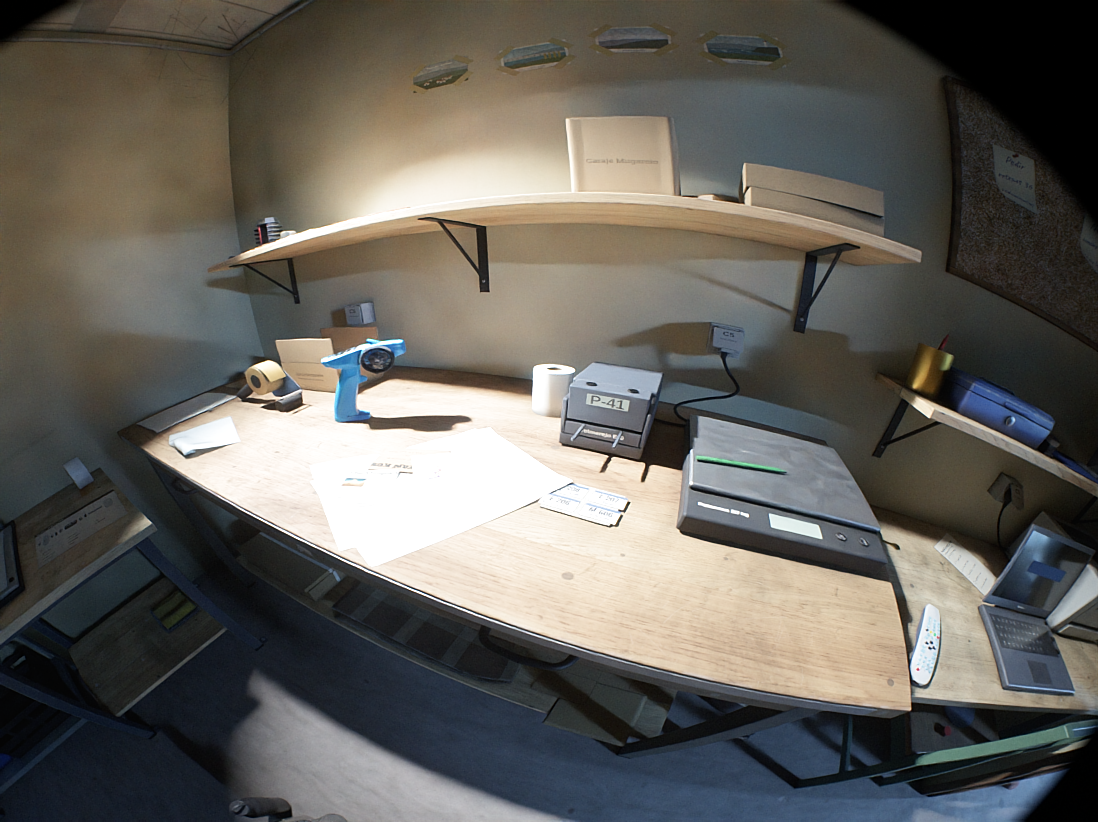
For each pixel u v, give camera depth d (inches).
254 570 49.28
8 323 19.42
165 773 22.69
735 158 12.49
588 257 24.65
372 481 20.46
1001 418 7.46
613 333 28.33
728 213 11.54
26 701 21.44
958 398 9.95
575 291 27.35
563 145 17.70
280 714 34.04
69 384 29.51
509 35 8.92
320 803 23.36
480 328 34.19
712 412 27.77
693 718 30.22
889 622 8.40
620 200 13.89
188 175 26.47
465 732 32.84
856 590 10.47
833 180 7.13
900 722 11.35
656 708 28.39
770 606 11.07
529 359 34.03
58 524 25.64
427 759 29.62
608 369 23.29
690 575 13.25
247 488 20.51
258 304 46.52
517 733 32.30
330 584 45.92
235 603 50.13
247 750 28.59
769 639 9.77
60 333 25.82
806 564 12.54
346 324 41.65
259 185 31.21
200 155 25.28
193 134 21.78
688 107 10.53
